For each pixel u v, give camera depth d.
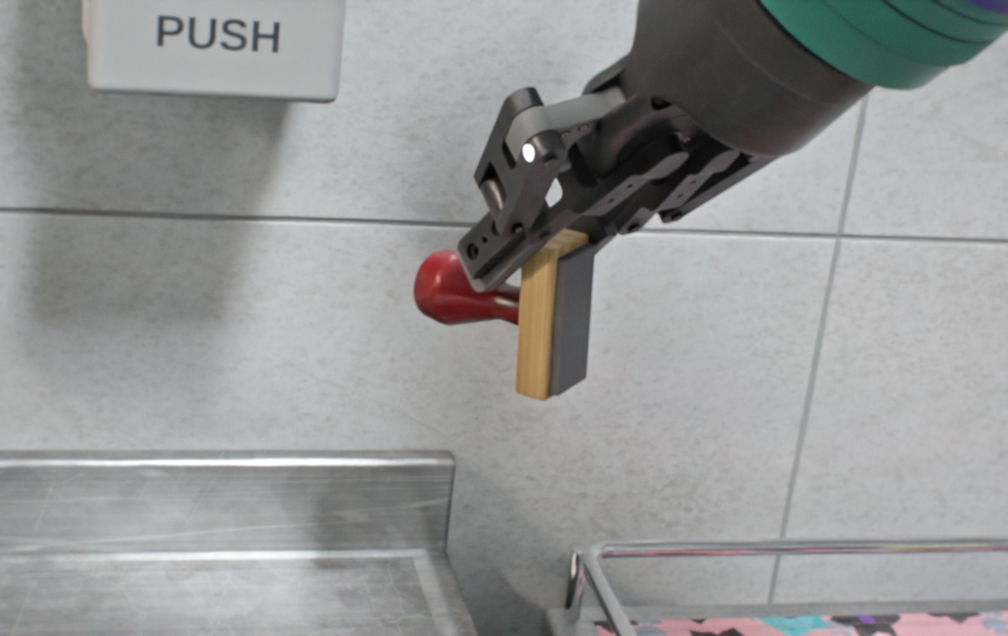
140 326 0.757
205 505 0.781
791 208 0.803
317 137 0.741
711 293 0.811
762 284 0.815
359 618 0.753
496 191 0.589
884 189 0.810
